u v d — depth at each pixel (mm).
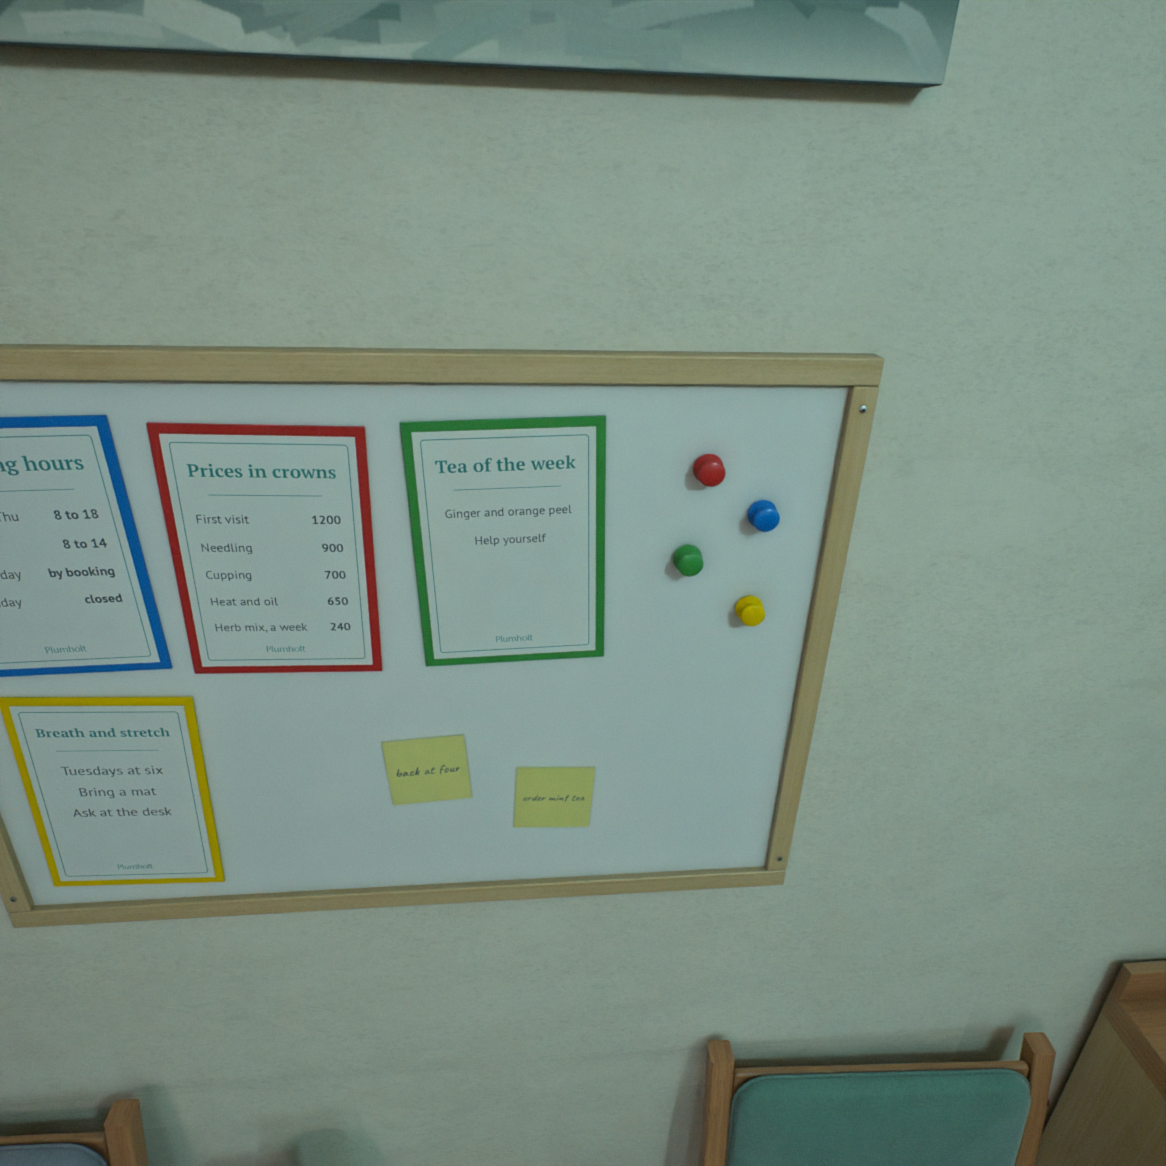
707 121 569
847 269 623
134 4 487
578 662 745
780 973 985
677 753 804
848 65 538
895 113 578
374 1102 1021
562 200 582
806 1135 980
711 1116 998
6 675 691
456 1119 1053
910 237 617
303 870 824
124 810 765
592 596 712
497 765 789
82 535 643
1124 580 777
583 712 770
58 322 586
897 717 825
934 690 814
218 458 626
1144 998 1029
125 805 763
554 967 942
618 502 678
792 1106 972
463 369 609
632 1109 1080
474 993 948
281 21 498
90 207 556
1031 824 913
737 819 851
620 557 701
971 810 894
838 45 532
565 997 967
